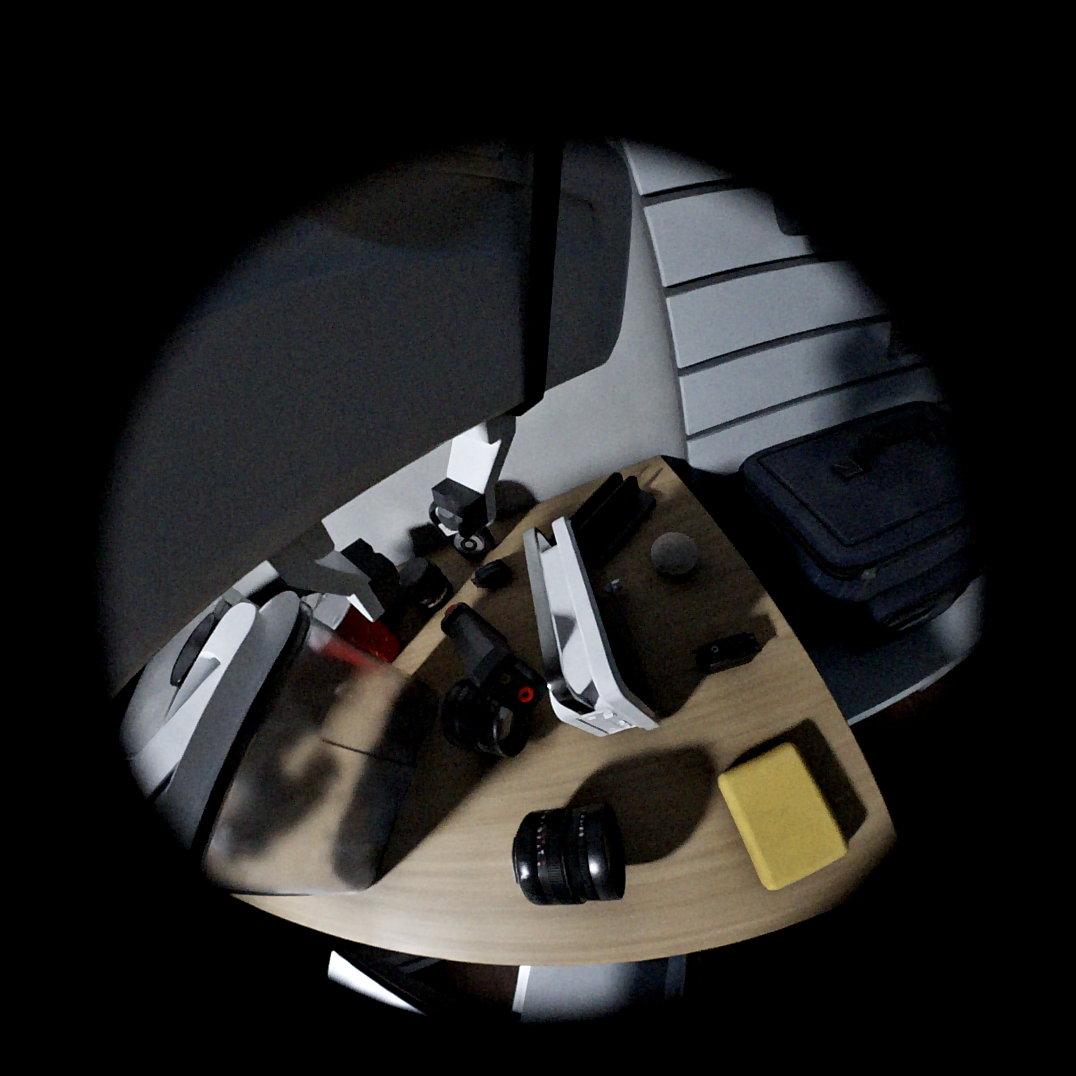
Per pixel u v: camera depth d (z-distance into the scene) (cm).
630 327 33.8
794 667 23.4
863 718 62.3
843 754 18.1
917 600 27.5
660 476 43.9
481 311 5.8
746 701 23.6
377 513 49.0
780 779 17.8
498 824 25.2
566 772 26.0
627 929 16.9
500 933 19.2
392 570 9.0
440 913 21.4
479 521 11.5
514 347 7.2
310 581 6.7
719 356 35.4
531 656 34.6
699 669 25.3
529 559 24.5
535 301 6.3
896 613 28.6
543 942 18.0
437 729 33.5
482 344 6.4
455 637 27.7
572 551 23.8
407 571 43.2
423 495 47.9
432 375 5.8
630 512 40.4
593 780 24.8
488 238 5.1
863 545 25.5
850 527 27.1
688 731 24.2
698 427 42.0
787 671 23.5
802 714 21.1
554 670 18.0
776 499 33.6
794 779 17.4
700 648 26.0
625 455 47.1
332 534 50.6
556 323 7.9
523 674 20.4
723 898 16.0
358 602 8.5
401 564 56.8
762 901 14.8
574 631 22.6
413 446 6.4
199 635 32.5
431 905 22.1
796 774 17.5
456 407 6.8
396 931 21.1
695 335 32.7
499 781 27.6
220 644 19.5
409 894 23.2
